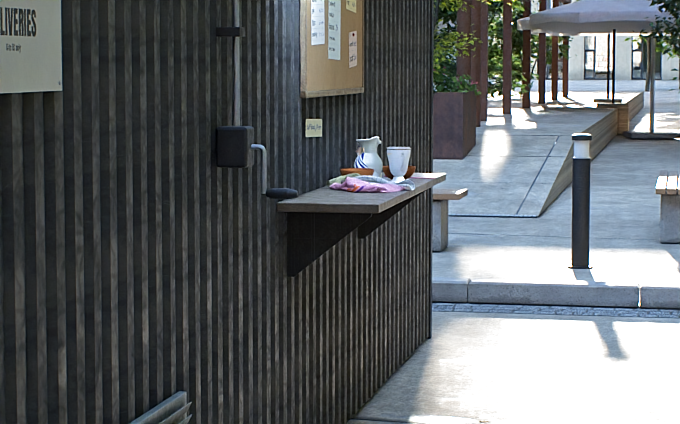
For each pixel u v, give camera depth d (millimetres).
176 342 4323
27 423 3355
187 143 4386
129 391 3914
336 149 6224
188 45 4366
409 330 7921
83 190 3640
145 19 3981
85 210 3645
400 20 7513
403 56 7611
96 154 3666
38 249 3346
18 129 3235
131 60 3882
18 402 3259
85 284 3659
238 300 4864
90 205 3649
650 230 14085
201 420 4559
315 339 5890
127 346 3895
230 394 4794
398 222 7561
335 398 6303
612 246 12863
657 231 14002
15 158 3224
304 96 5576
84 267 3655
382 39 7080
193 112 4387
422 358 8004
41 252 3362
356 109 6551
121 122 3847
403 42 7604
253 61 5015
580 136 11405
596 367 7769
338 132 6222
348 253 6475
